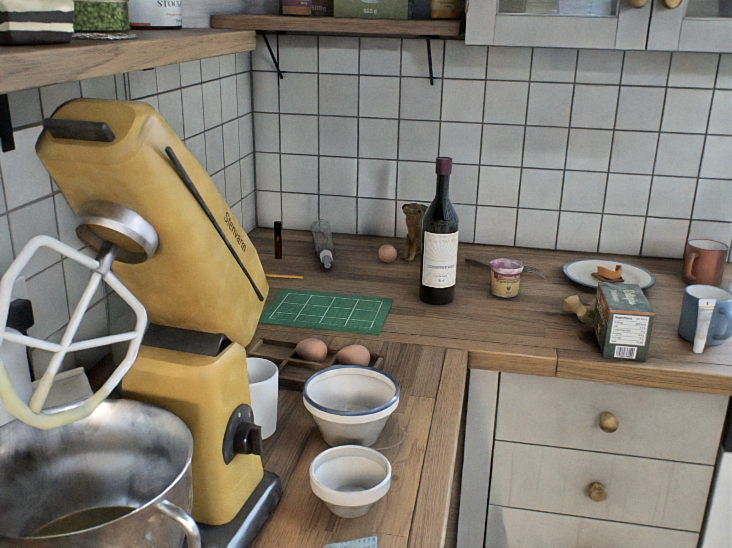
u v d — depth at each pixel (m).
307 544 0.829
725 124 1.666
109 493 0.771
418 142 1.808
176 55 0.860
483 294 1.553
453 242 1.448
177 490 0.636
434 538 0.843
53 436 0.740
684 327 1.355
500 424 1.368
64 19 0.688
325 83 1.801
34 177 1.012
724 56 1.619
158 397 0.791
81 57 0.670
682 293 1.583
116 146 0.603
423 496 0.914
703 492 1.339
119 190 0.629
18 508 0.720
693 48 1.345
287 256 1.756
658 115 1.686
